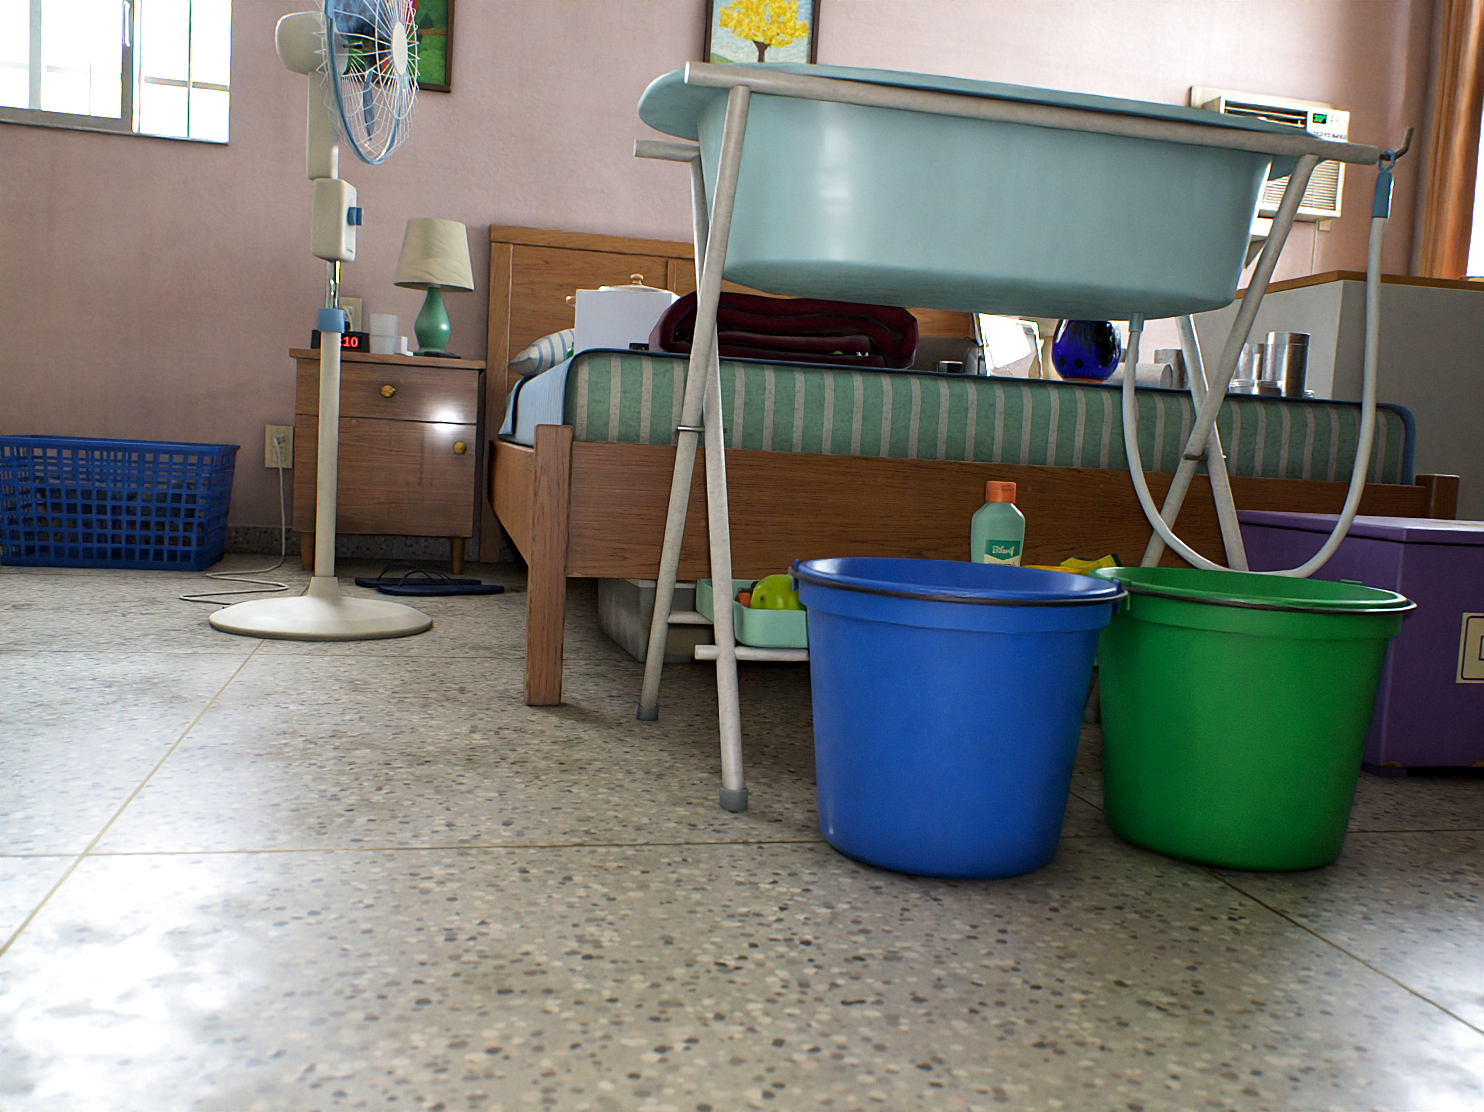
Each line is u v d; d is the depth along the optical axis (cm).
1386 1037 87.9
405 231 342.4
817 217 139.0
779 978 92.1
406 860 112.8
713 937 99.1
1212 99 409.8
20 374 341.3
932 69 389.2
